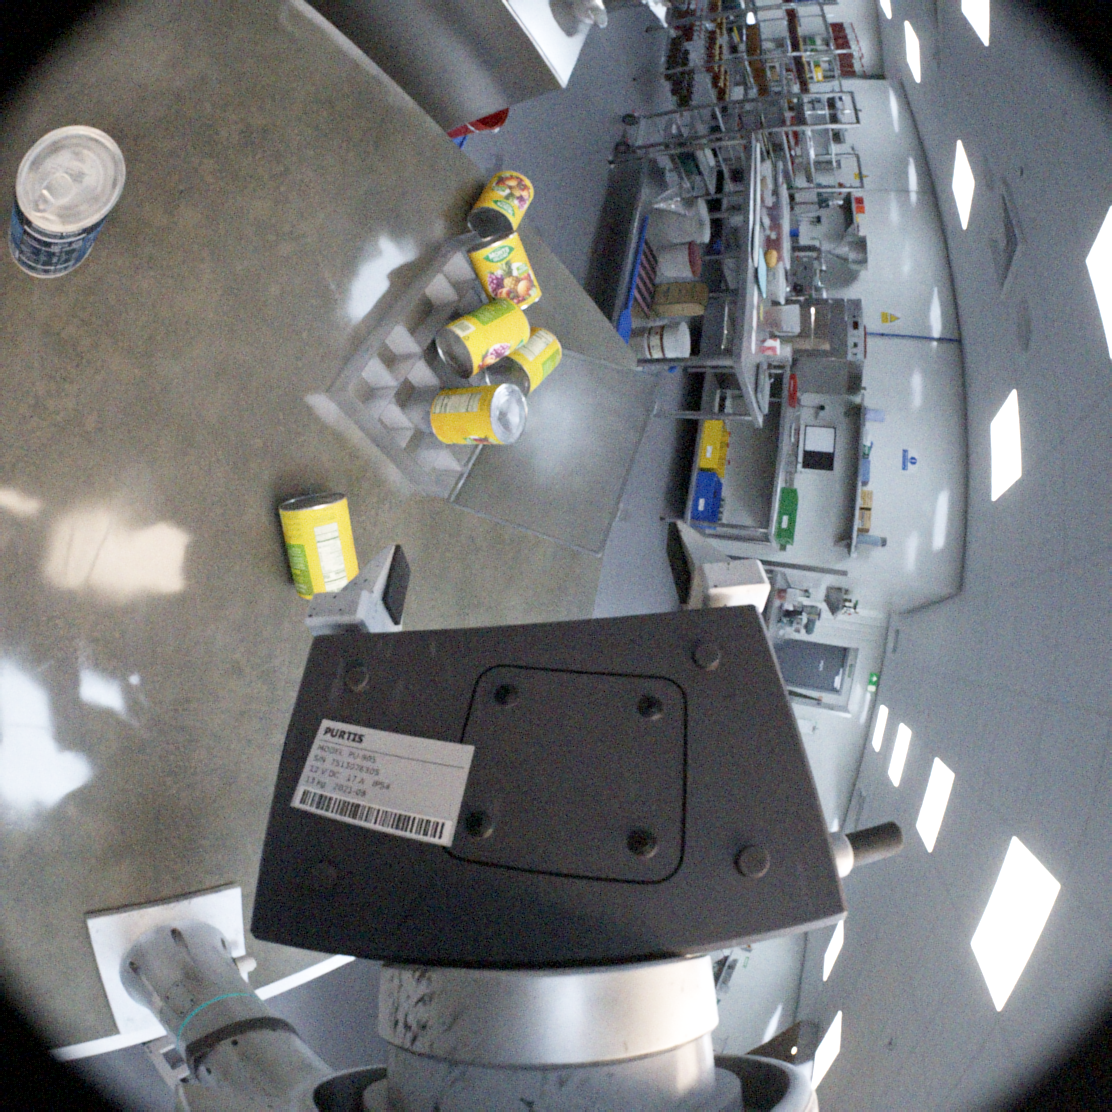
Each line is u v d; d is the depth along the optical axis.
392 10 0.462
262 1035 0.285
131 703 0.371
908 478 3.616
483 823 0.086
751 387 2.206
